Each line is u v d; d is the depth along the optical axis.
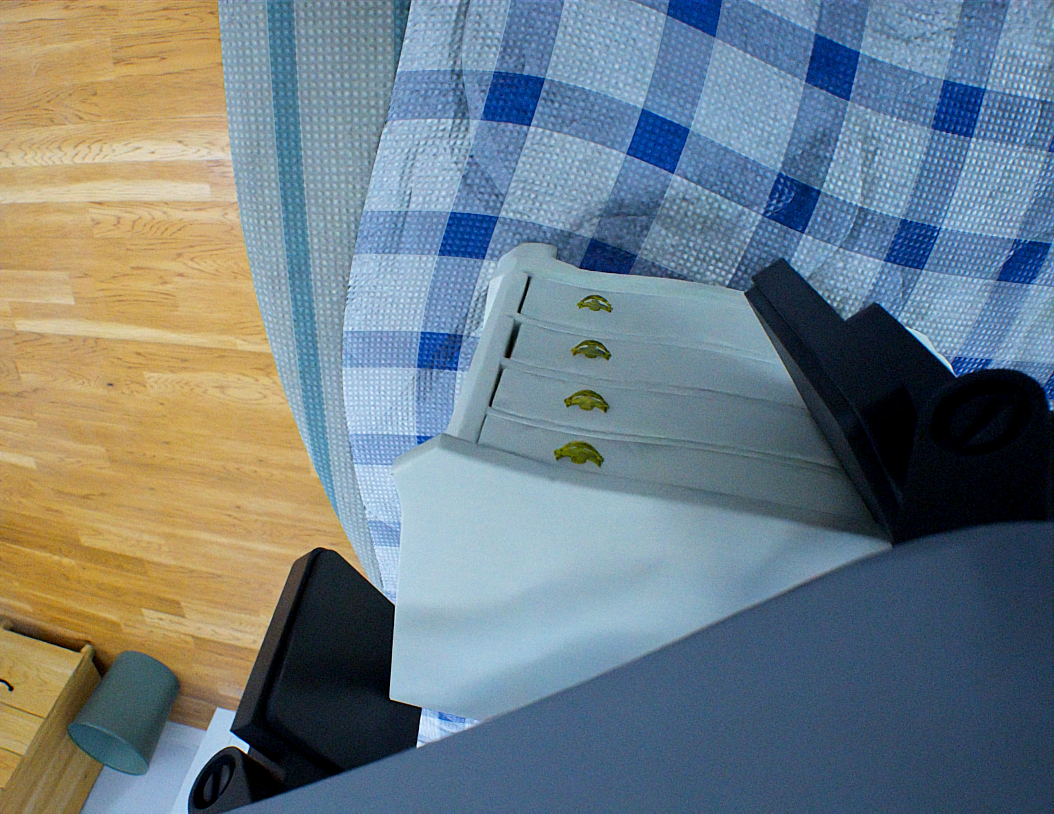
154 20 0.936
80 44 0.968
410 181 0.149
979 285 0.139
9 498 1.644
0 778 1.530
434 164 0.146
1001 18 0.108
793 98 0.126
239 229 1.120
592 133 0.138
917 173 0.129
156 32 0.947
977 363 0.149
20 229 1.182
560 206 0.147
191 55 0.963
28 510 1.655
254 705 0.094
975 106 0.118
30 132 1.066
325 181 0.154
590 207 0.147
